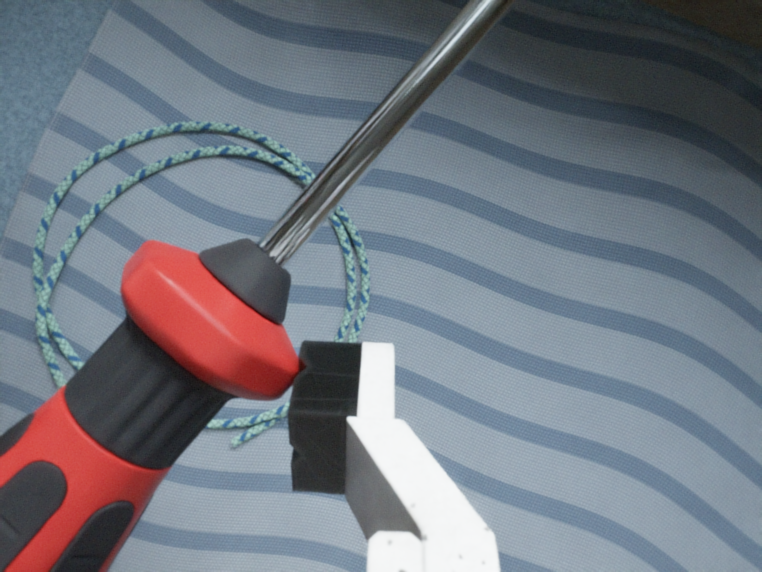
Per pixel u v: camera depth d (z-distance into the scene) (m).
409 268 0.269
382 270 0.269
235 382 0.081
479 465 0.269
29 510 0.079
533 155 0.269
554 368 0.269
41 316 0.259
